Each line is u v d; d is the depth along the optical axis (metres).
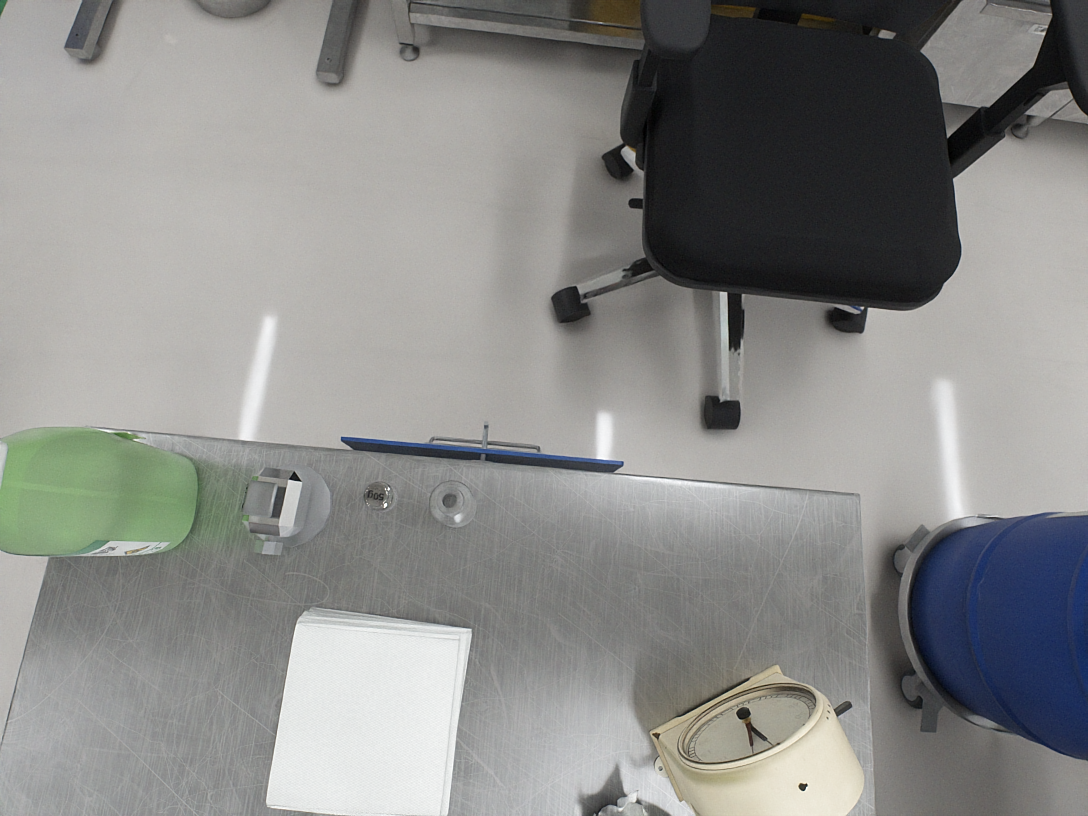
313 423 1.237
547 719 0.399
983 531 1.035
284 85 1.448
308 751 0.369
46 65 1.419
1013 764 1.156
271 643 0.400
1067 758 1.165
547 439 1.263
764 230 0.829
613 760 0.396
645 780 0.394
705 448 1.282
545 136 1.461
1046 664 0.806
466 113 1.463
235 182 1.370
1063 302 1.445
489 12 1.378
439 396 1.271
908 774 1.139
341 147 1.413
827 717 0.325
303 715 0.375
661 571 0.430
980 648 0.922
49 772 0.370
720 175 0.847
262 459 0.431
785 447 1.295
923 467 1.306
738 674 0.415
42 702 0.380
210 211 1.346
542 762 0.392
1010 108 0.845
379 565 0.418
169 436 0.430
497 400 1.278
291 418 1.236
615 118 1.490
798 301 1.391
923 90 0.917
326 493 0.422
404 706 0.381
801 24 1.435
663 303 1.365
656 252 0.892
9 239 1.295
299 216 1.358
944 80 1.362
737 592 0.430
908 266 0.849
